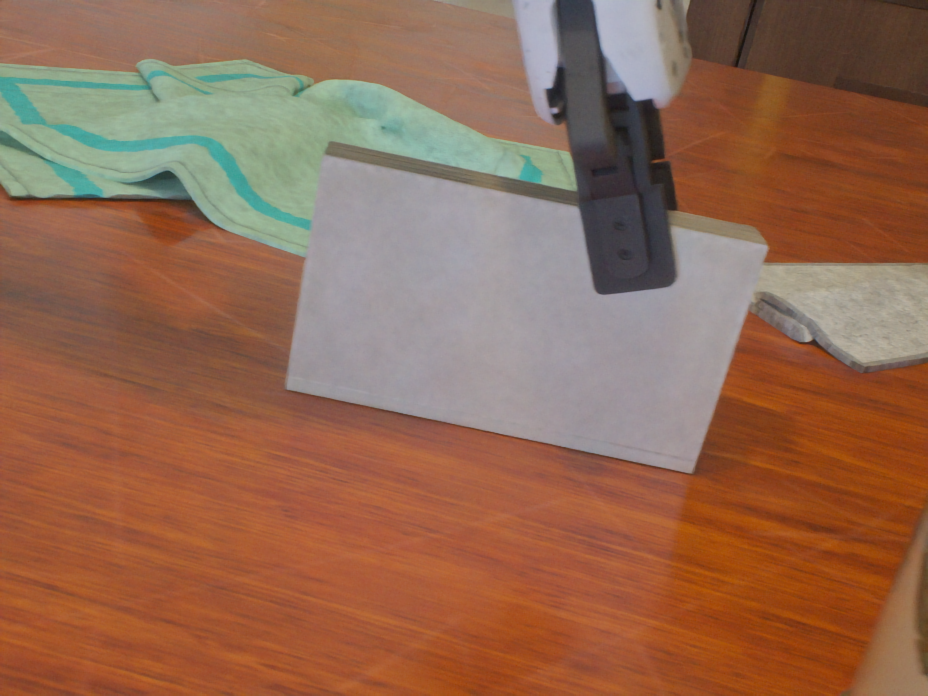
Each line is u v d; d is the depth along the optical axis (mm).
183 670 387
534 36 458
